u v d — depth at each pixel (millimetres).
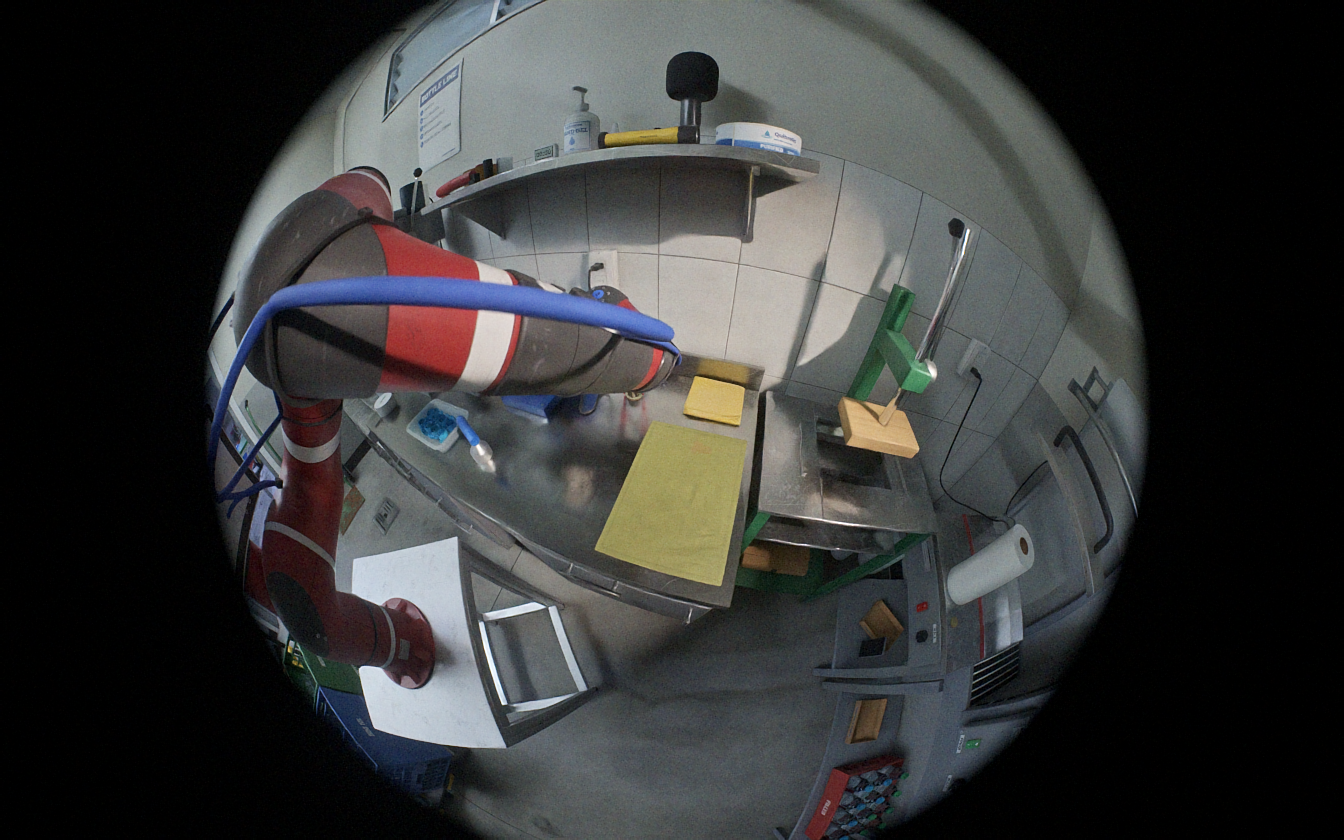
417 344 94
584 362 211
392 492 1228
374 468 1321
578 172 463
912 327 544
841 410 565
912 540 500
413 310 86
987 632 233
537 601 786
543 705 561
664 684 774
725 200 506
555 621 840
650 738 575
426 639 261
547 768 370
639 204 554
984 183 220
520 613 835
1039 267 233
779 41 198
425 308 92
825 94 269
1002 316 391
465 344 119
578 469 584
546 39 217
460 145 448
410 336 89
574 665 716
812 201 451
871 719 431
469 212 514
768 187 461
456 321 110
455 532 1157
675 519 511
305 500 115
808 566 1012
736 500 545
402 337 85
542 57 264
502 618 807
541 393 207
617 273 686
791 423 699
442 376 118
